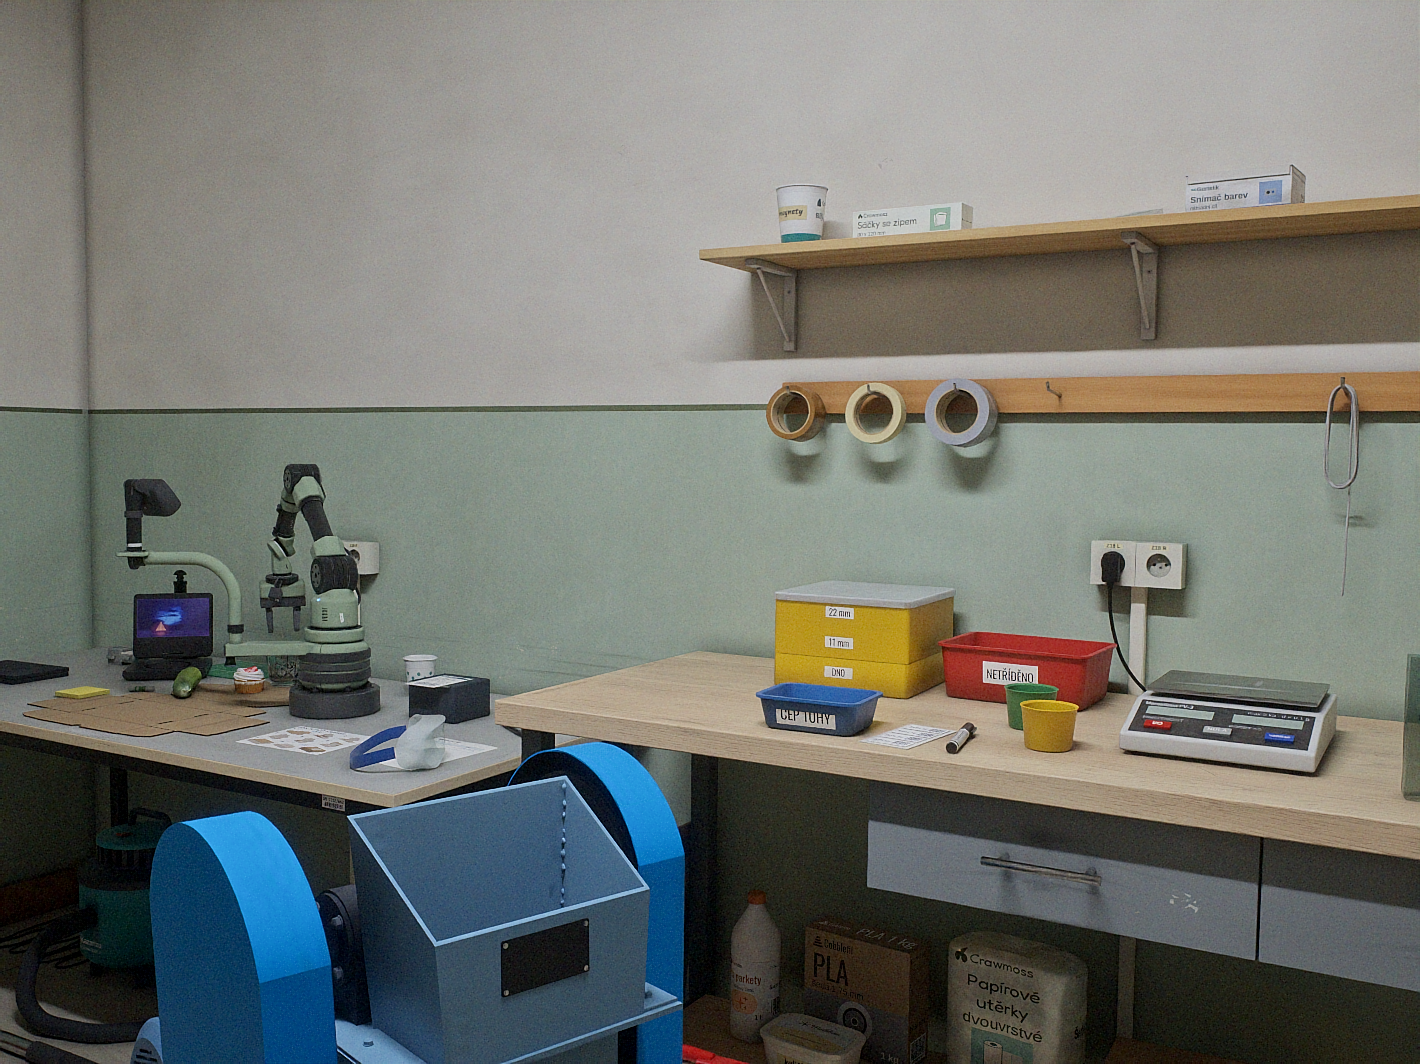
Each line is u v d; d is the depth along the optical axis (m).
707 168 2.581
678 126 2.610
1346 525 1.999
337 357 3.109
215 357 3.321
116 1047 2.745
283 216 3.176
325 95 3.086
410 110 2.957
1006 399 2.283
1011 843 1.698
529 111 2.791
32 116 3.415
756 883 2.606
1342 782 1.618
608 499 2.739
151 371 3.448
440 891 1.296
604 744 1.496
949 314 2.348
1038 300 2.267
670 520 2.665
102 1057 2.699
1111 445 2.217
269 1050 1.107
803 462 2.508
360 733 2.471
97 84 3.501
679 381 2.638
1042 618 2.291
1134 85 2.169
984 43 2.292
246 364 3.266
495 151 2.842
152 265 3.425
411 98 2.954
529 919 1.199
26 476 3.443
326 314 3.120
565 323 2.772
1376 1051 2.058
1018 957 2.125
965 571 2.357
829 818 2.517
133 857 3.068
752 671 2.383
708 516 2.619
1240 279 2.102
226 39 3.244
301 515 3.195
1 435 3.380
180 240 3.366
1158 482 2.181
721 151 2.564
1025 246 2.178
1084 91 2.210
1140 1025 2.240
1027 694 1.885
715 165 2.572
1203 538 2.150
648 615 2.703
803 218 2.331
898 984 2.249
